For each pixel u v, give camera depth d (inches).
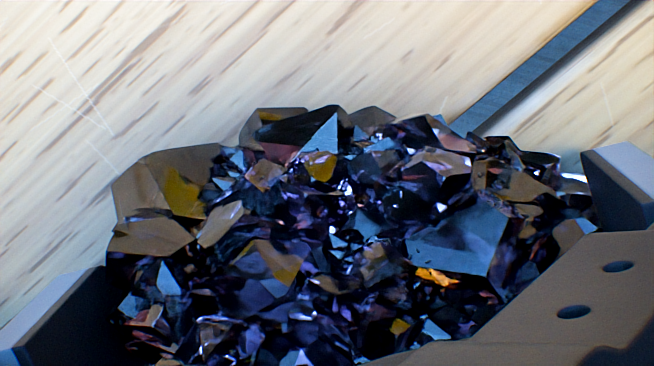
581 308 2.85
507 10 6.34
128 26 6.61
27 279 7.12
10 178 6.95
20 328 4.99
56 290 5.60
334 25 6.47
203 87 6.66
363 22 6.45
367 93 6.56
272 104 6.64
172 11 6.56
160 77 6.67
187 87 6.67
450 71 6.47
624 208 4.82
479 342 2.59
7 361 4.70
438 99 6.52
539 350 2.41
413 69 6.49
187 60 6.63
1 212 7.02
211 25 6.55
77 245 7.02
